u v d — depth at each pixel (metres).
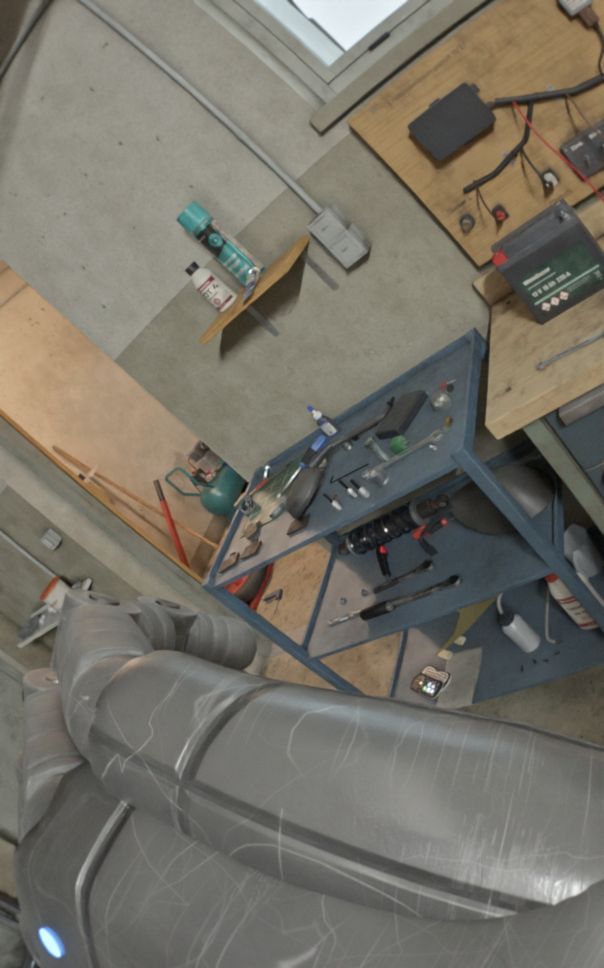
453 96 1.078
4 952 2.361
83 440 4.079
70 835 0.064
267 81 1.221
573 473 1.177
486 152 1.181
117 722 0.064
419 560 1.687
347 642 1.674
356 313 1.574
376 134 1.217
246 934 0.051
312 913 0.051
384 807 0.052
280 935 0.050
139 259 1.611
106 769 0.064
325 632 1.784
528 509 1.410
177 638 0.124
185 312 1.694
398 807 0.052
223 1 1.185
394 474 1.325
